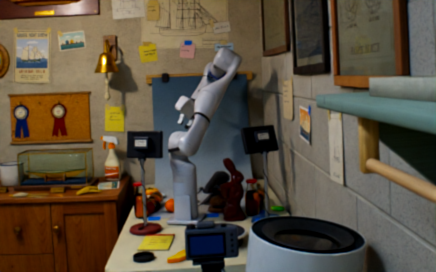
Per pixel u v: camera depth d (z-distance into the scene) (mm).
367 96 573
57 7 2522
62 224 2091
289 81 1879
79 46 2540
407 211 848
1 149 2494
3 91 2501
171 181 2470
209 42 2611
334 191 1314
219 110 2583
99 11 2551
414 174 818
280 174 2162
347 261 885
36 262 2076
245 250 1511
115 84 2560
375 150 542
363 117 496
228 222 1819
